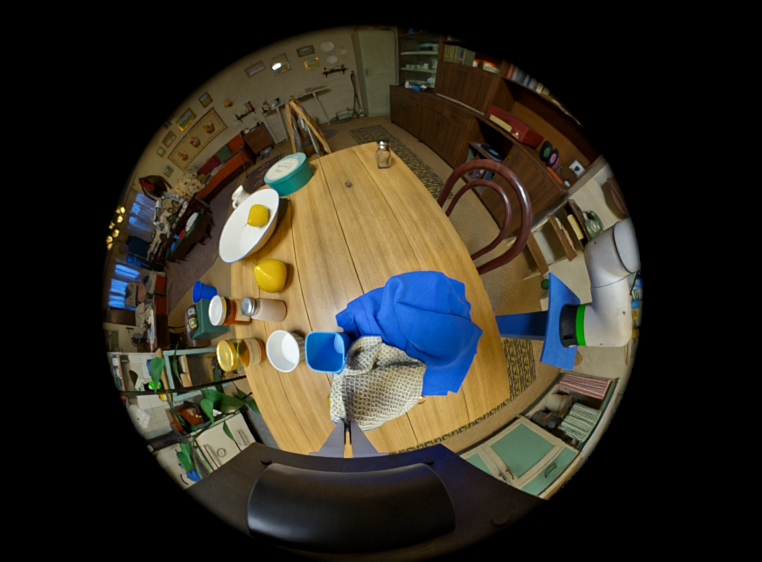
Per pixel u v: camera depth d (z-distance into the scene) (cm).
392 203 35.6
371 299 29.6
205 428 18.0
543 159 32.7
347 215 36.0
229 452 44.9
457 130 76.9
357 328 29.5
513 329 47.9
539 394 73.7
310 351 22.1
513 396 79.8
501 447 52.3
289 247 36.0
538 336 33.1
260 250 37.1
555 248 71.6
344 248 34.2
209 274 132.9
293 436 26.7
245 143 132.1
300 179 37.1
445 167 127.5
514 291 97.5
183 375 55.7
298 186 38.9
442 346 26.6
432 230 33.3
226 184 172.7
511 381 83.4
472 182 30.8
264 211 34.2
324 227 35.9
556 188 32.8
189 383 58.5
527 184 53.2
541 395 71.3
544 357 22.8
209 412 19.8
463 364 27.0
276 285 29.3
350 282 32.6
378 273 32.5
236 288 35.8
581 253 43.4
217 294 124.7
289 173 32.7
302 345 28.8
